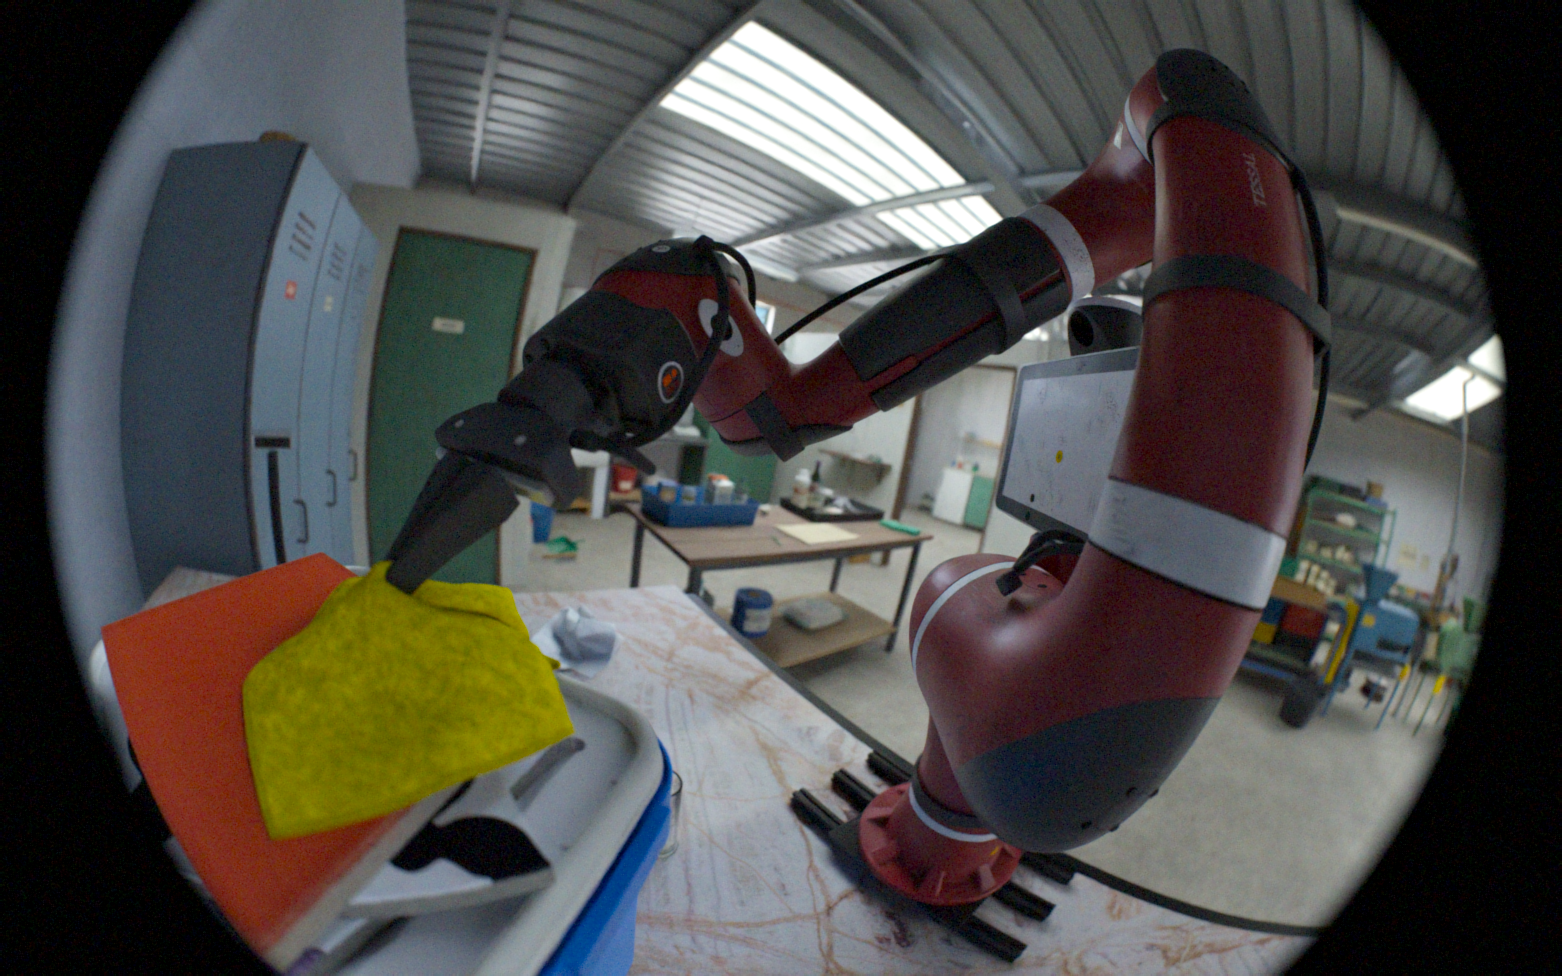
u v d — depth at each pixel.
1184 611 0.119
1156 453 0.144
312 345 0.768
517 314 2.284
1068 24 0.945
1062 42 1.075
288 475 0.680
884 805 0.442
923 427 8.223
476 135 2.255
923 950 0.239
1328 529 2.597
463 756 0.106
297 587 0.150
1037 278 0.288
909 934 0.264
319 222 0.614
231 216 0.330
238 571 0.451
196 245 0.276
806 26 1.409
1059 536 0.265
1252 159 0.101
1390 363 1.181
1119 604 0.143
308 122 0.729
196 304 0.317
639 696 0.646
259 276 0.426
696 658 0.799
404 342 1.902
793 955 0.240
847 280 5.372
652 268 0.279
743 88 1.963
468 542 0.186
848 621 2.644
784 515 2.503
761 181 3.116
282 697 0.078
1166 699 0.116
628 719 0.204
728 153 2.772
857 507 2.970
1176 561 0.126
